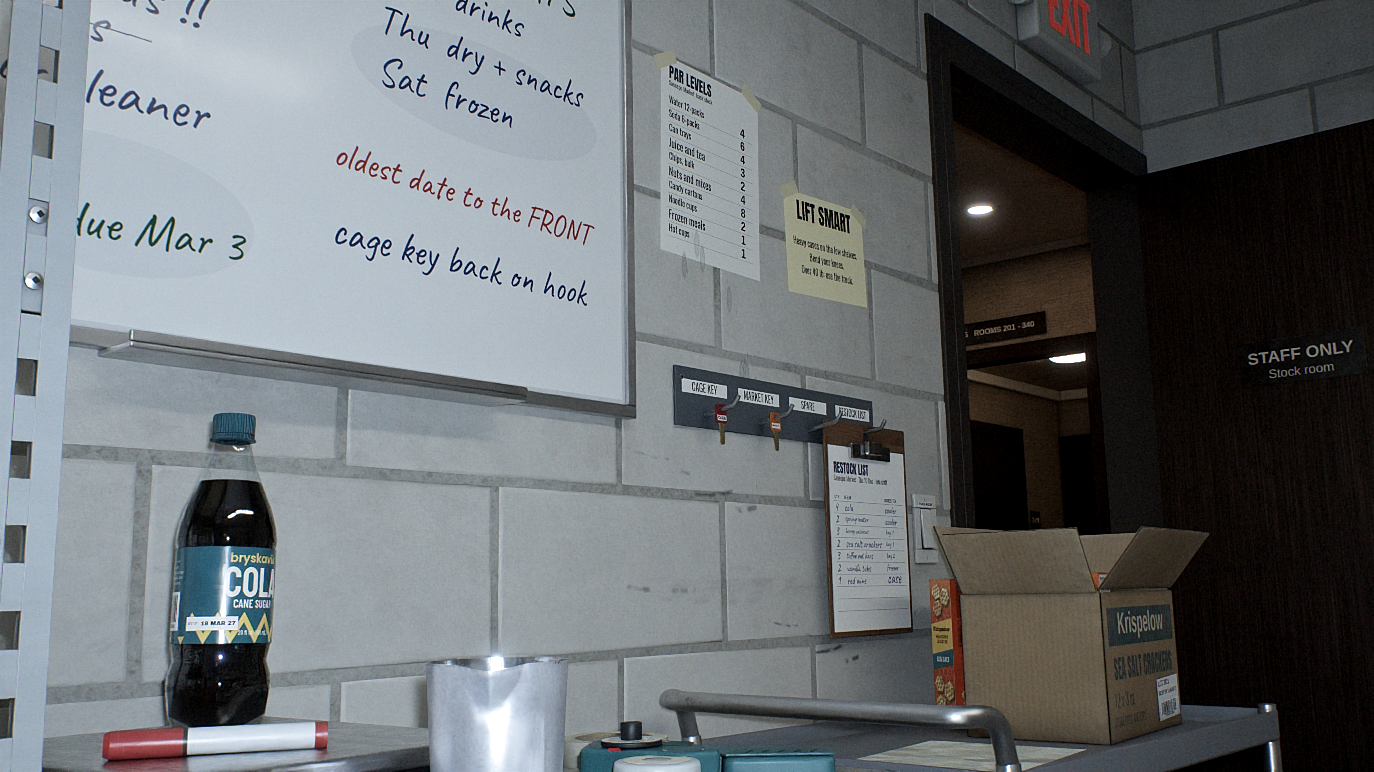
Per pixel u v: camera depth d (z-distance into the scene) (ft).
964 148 15.901
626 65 5.340
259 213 3.927
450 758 2.501
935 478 7.032
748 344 5.858
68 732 3.350
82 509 3.451
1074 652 5.360
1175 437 9.490
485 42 4.753
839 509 6.086
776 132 6.245
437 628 4.305
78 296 3.466
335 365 3.881
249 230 3.894
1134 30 10.417
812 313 6.296
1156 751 4.795
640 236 5.366
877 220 6.894
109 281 3.538
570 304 4.927
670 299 5.467
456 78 4.620
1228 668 9.045
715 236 5.752
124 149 3.619
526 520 4.674
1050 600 5.452
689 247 5.598
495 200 4.693
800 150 6.396
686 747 3.510
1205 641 9.175
